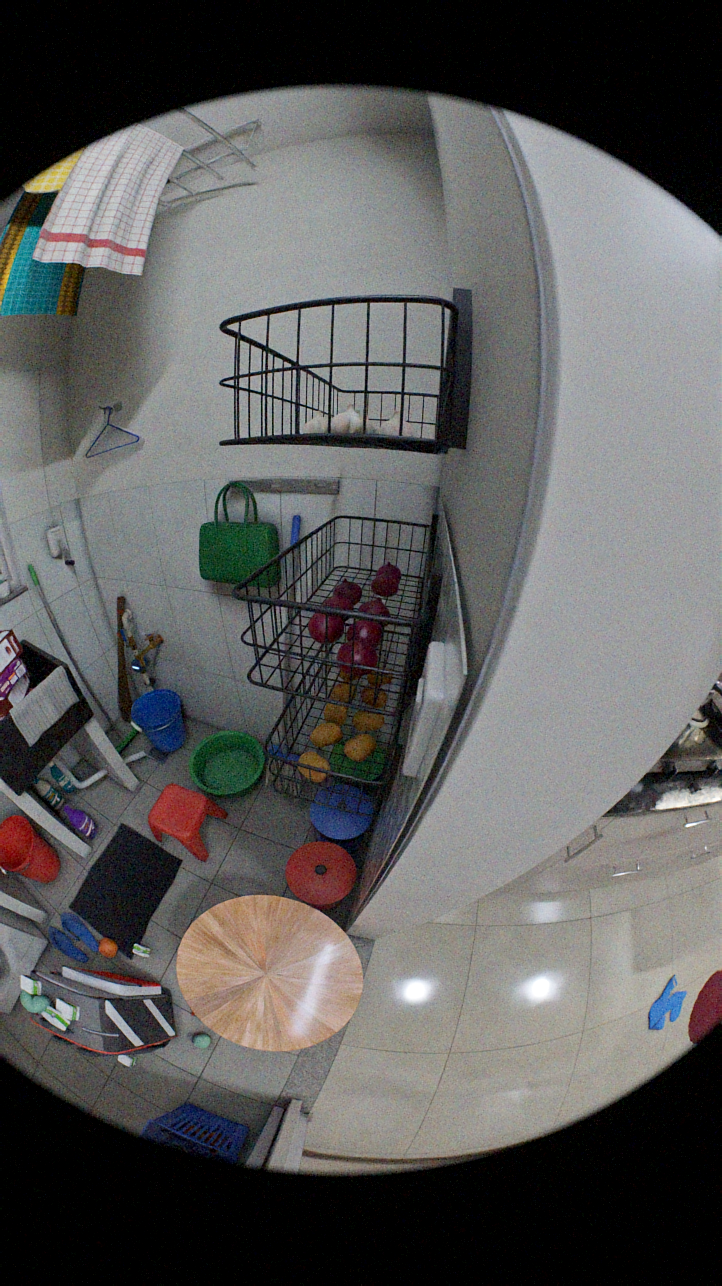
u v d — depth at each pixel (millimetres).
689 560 58
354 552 956
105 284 507
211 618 1269
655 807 415
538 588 82
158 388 795
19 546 891
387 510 861
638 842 508
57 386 765
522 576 85
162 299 582
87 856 898
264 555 931
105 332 662
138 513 1094
